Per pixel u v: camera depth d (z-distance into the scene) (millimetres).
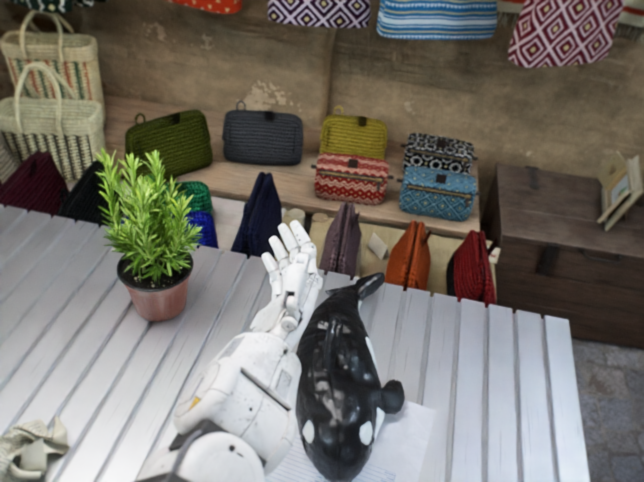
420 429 965
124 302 1118
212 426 506
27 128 1709
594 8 1634
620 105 2121
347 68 2201
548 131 2221
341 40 2140
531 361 1095
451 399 1030
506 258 1963
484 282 1442
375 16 2069
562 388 1054
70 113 1821
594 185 2155
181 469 473
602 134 2200
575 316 2071
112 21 2154
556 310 2068
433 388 1029
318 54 2107
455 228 1840
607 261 1843
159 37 2163
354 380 930
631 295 1975
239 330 1090
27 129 1713
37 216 1284
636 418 1910
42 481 846
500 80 2137
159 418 939
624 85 2075
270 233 1587
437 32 1711
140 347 1041
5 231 1242
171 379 997
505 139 2272
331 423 862
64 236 1243
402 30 1682
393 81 2201
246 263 1246
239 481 495
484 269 1465
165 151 1833
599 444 1827
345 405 879
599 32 1695
